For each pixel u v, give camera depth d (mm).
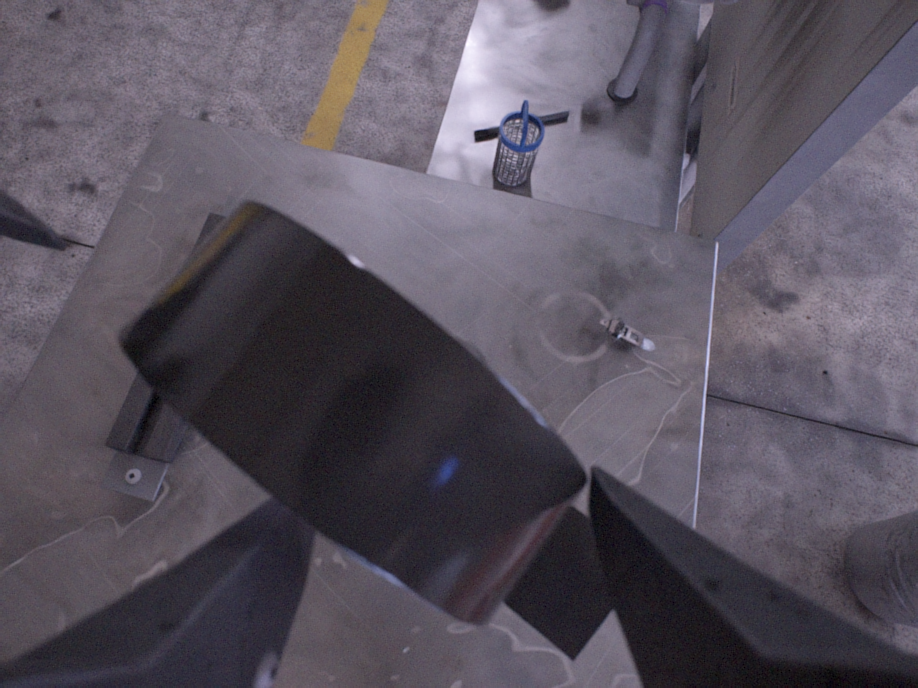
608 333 481
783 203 608
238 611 87
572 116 911
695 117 1004
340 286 94
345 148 1603
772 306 1509
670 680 89
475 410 95
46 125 1572
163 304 106
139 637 71
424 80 1701
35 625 394
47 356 458
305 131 1615
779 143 588
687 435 466
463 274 505
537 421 100
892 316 1519
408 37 1755
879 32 461
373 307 93
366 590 413
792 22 626
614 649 409
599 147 893
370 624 406
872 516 1336
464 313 492
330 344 92
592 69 947
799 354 1466
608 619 416
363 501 90
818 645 68
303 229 100
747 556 1289
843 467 1372
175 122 542
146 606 77
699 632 79
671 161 892
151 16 1725
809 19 588
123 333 109
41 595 400
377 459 90
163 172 523
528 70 938
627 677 404
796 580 1277
